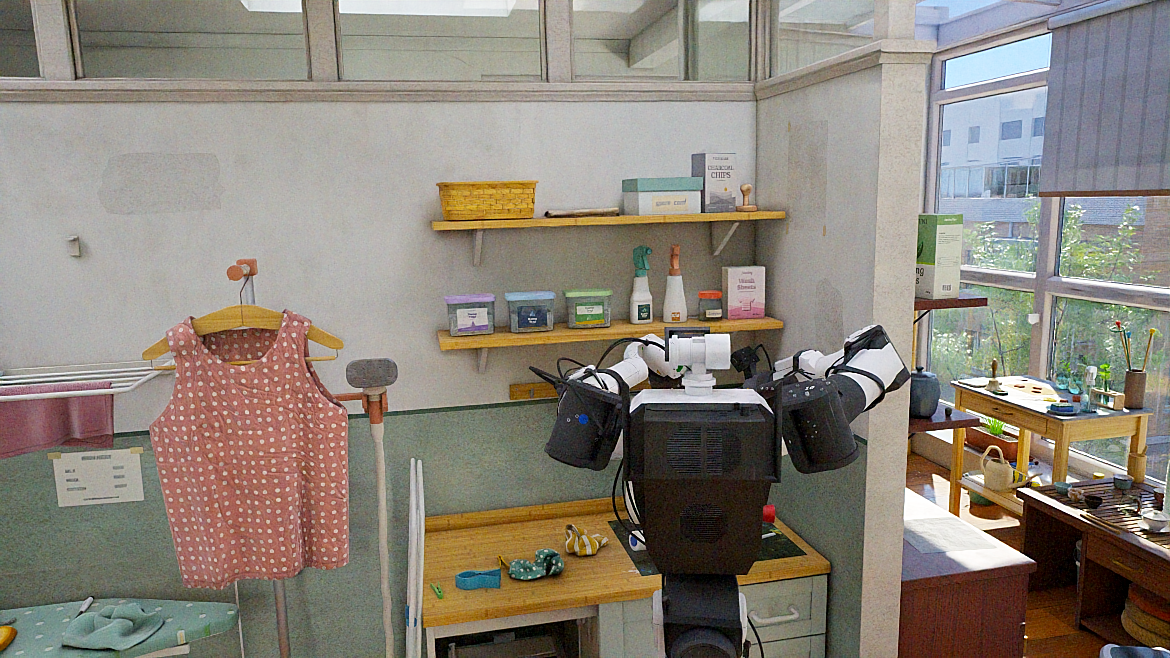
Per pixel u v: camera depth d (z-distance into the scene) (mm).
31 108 1936
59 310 2023
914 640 1998
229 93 2013
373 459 2259
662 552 1353
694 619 1353
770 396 1844
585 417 1446
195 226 2059
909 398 1860
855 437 1913
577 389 1452
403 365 2234
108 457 2105
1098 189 4063
